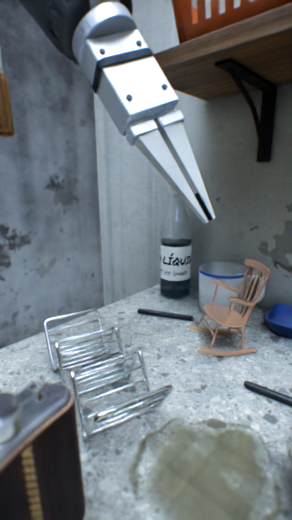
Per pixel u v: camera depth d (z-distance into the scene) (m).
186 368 0.383
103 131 0.754
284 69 0.395
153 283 0.754
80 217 2.011
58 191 1.851
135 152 0.699
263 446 0.269
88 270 2.147
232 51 0.337
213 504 0.221
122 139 0.717
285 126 0.476
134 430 0.288
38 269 1.847
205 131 0.570
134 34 0.303
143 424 0.295
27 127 1.634
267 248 0.540
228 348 0.426
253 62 0.370
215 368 0.382
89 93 1.884
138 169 0.704
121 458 0.259
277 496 0.226
